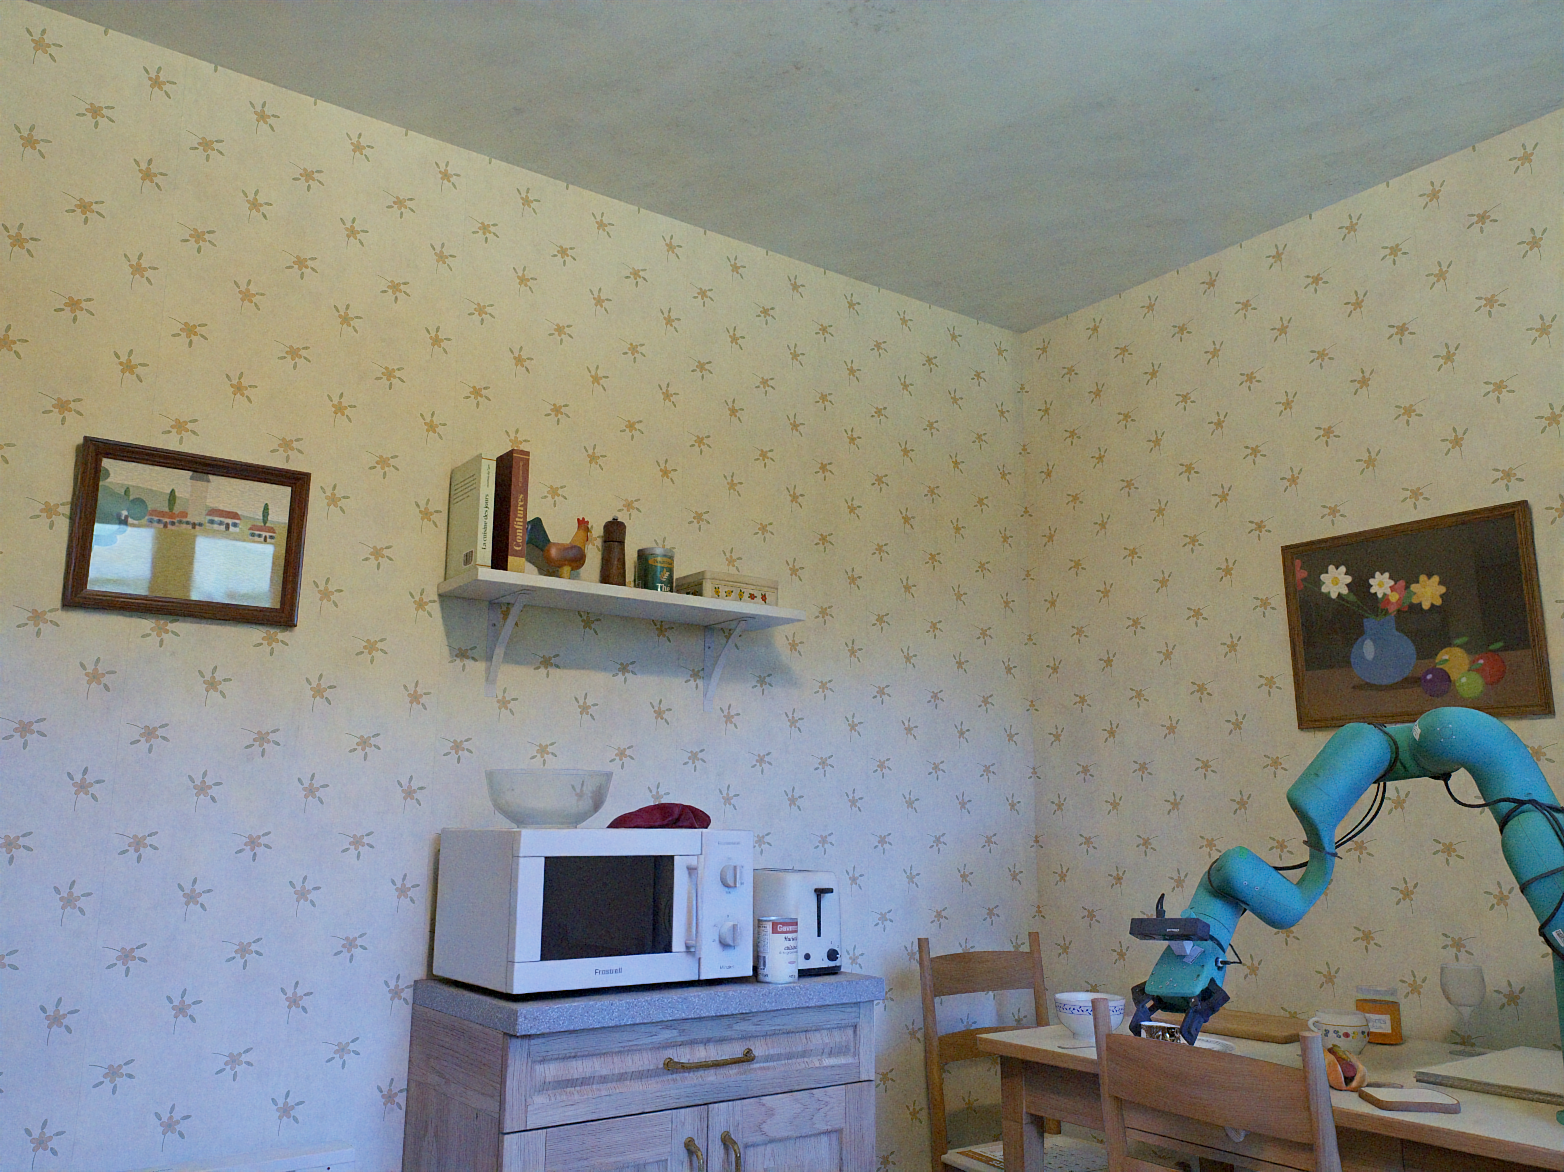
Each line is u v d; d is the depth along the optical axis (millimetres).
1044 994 2927
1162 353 3128
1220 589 2914
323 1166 2060
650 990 2146
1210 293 3033
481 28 2200
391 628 2353
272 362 2296
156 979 2044
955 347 3371
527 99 2412
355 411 2373
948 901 3069
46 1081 1938
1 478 2018
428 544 2419
